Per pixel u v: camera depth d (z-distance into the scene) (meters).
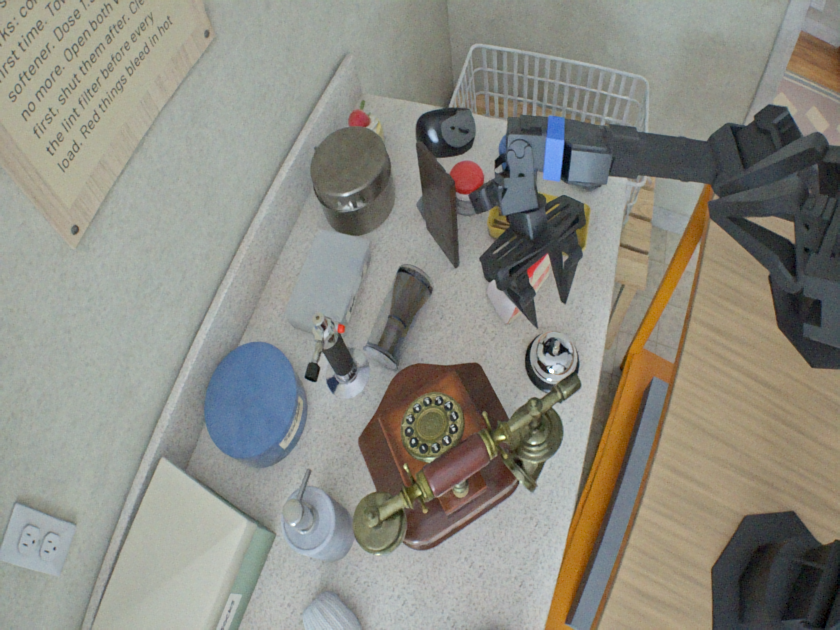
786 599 0.436
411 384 0.656
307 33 0.817
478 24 1.497
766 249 0.236
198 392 0.699
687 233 1.013
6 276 0.386
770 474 0.576
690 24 1.185
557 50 1.456
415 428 0.578
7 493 0.410
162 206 0.594
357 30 0.984
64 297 0.467
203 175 0.659
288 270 0.834
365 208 0.791
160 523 0.561
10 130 0.352
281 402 0.664
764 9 1.033
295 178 0.843
